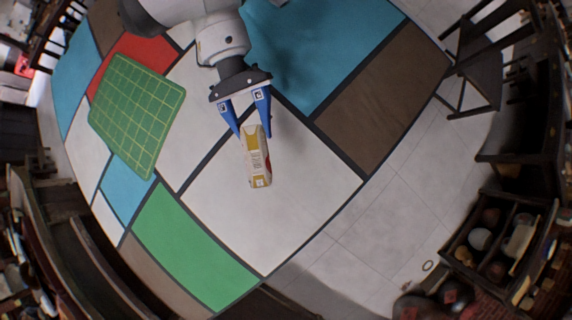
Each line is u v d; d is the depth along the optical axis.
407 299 1.062
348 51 0.477
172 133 0.466
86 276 0.300
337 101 0.472
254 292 0.998
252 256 0.457
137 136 0.461
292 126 0.469
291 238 0.460
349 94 0.473
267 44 0.476
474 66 0.718
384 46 0.480
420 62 0.480
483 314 0.593
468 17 0.705
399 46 0.480
